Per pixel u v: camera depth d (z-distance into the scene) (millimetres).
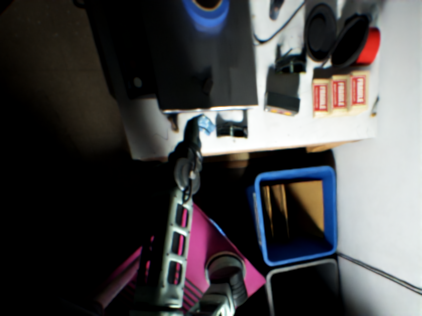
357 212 992
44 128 1281
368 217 927
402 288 815
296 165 1550
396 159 743
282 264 1217
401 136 710
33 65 1205
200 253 1049
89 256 1501
